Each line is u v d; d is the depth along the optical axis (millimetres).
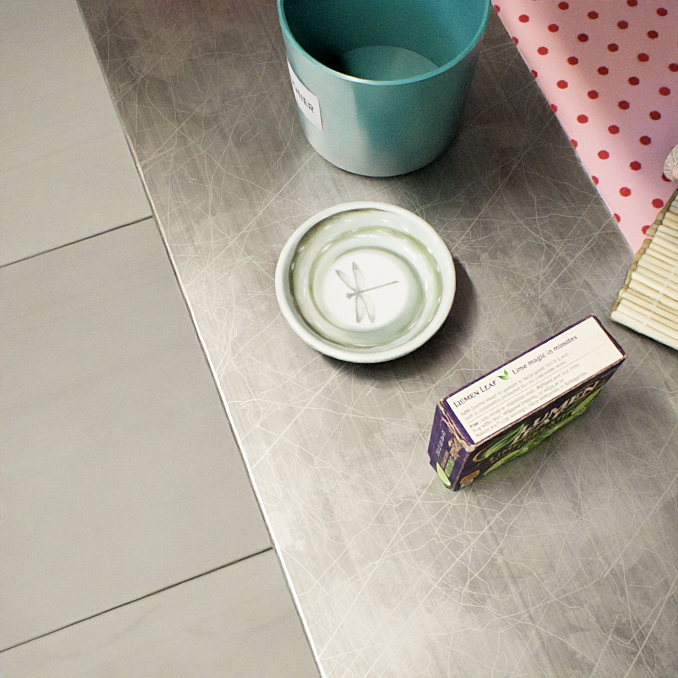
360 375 464
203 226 496
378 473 445
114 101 527
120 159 752
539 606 422
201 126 520
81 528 642
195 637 614
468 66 443
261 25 545
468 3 468
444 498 440
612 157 506
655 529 434
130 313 701
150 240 724
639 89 523
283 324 475
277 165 510
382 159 486
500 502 439
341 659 414
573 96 521
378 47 533
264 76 532
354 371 465
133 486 652
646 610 420
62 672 607
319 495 442
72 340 694
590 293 479
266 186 505
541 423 404
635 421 453
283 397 460
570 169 506
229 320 476
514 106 522
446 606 422
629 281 476
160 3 552
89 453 662
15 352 691
